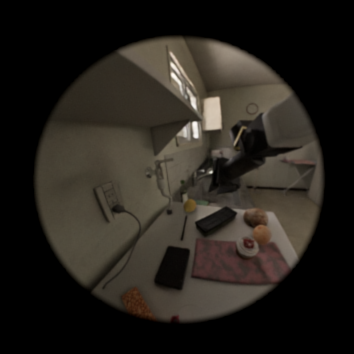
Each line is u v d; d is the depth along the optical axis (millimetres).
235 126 240
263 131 131
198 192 990
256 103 1867
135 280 233
